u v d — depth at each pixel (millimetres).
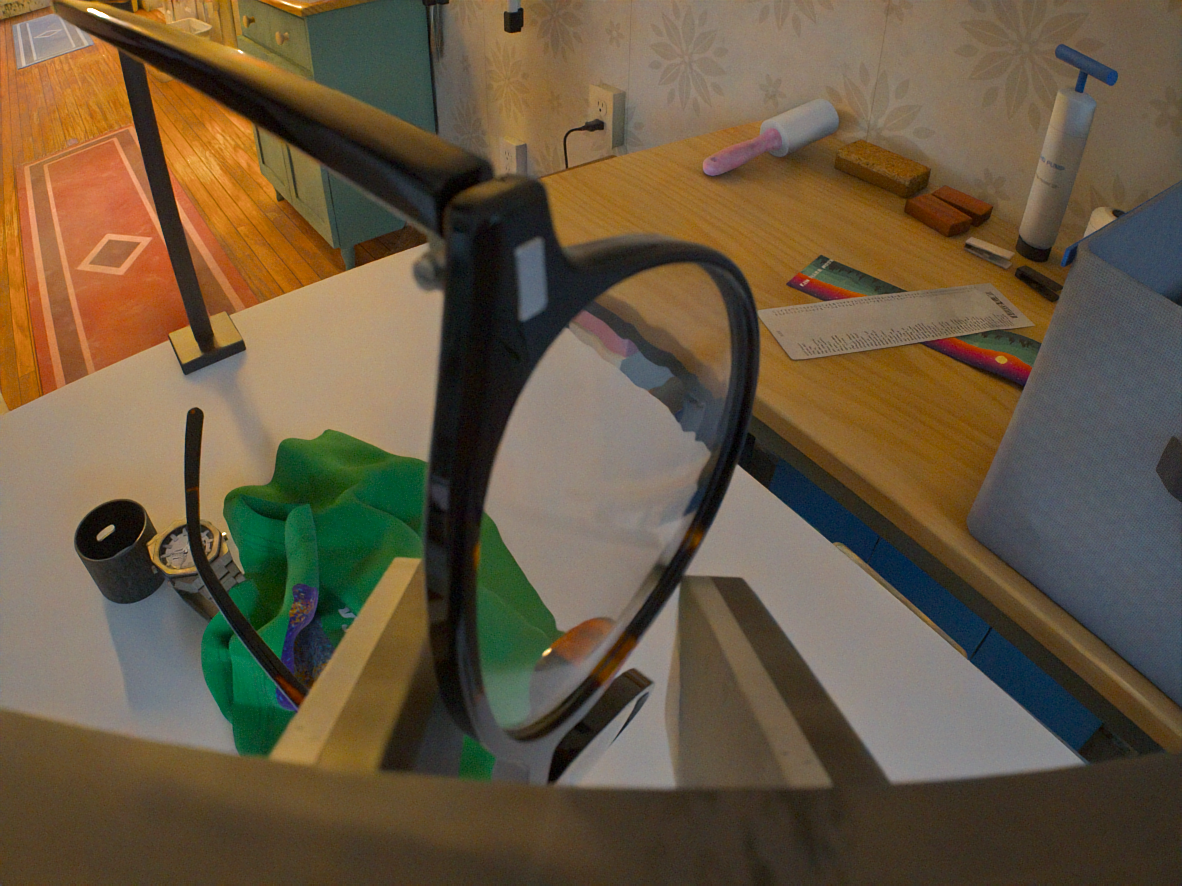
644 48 1347
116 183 2796
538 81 1651
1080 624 485
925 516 558
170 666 445
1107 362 402
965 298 775
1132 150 754
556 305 51
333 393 635
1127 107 736
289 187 2281
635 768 413
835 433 621
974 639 1174
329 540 487
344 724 53
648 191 925
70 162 3025
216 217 2526
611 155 1492
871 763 53
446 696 64
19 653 440
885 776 53
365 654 66
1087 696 532
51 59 4665
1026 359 686
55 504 538
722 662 72
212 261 2293
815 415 636
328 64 1802
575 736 102
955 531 547
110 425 604
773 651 73
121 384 644
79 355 1950
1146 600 430
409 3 1830
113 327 2044
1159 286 587
